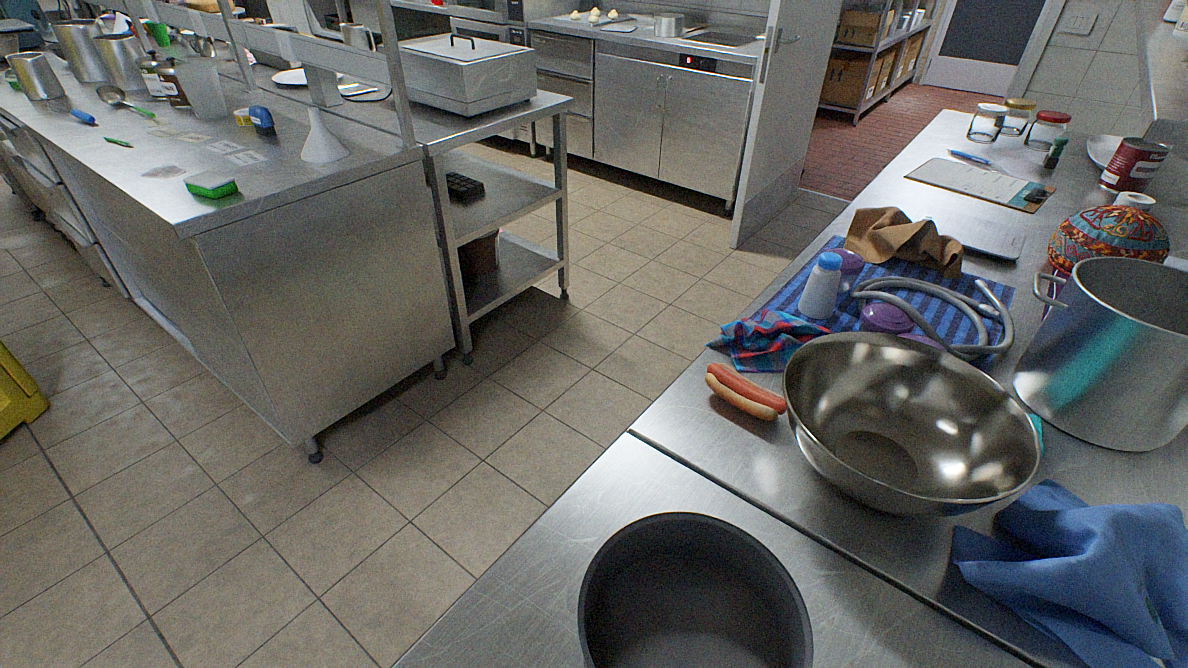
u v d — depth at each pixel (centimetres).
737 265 293.6
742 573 59.0
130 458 185.3
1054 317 78.0
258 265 142.1
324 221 151.7
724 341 90.9
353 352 176.0
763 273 287.5
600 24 343.2
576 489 69.2
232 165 151.8
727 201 334.9
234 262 137.1
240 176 145.9
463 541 163.3
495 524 167.9
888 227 111.8
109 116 184.0
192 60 250.3
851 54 499.2
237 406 205.3
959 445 71.9
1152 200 134.5
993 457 67.3
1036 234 127.2
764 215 328.6
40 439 191.1
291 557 158.3
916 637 55.7
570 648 54.3
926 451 73.6
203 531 164.4
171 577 153.0
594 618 56.4
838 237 123.4
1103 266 80.3
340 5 467.6
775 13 238.5
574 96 360.6
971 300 101.3
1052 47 261.8
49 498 172.5
